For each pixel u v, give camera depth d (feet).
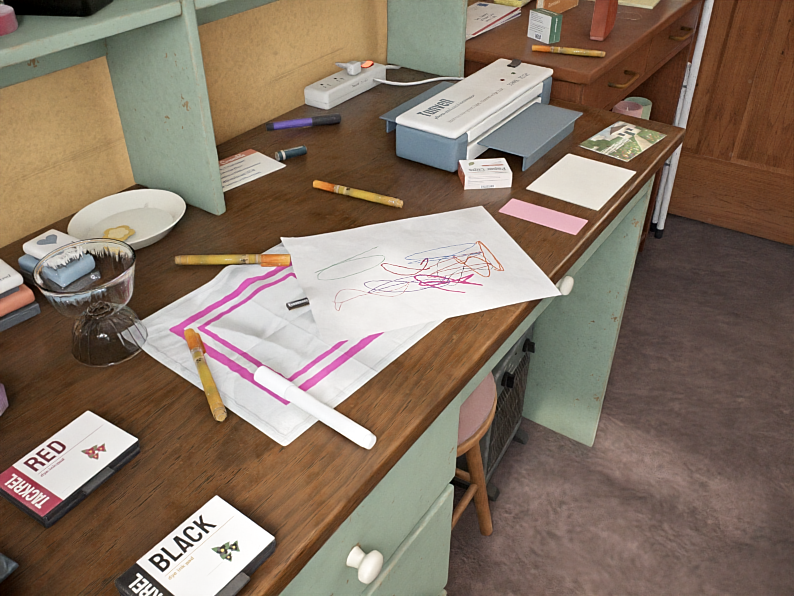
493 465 5.012
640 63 5.310
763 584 4.534
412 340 2.517
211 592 1.692
